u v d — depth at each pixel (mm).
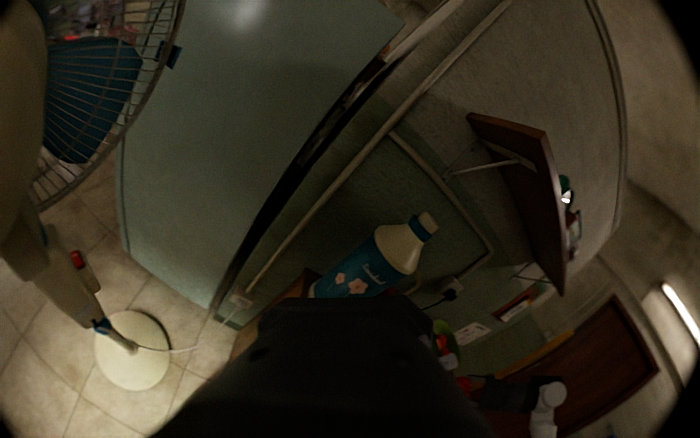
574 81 193
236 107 352
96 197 679
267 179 444
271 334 52
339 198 442
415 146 367
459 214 448
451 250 516
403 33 2051
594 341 519
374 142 353
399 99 319
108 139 906
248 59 296
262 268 589
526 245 501
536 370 898
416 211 450
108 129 139
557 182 178
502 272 577
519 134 190
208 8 217
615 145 222
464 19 207
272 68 310
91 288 203
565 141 292
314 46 286
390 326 55
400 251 353
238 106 351
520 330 1276
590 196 360
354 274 399
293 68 311
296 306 116
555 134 291
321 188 430
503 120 221
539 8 126
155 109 336
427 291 626
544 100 255
